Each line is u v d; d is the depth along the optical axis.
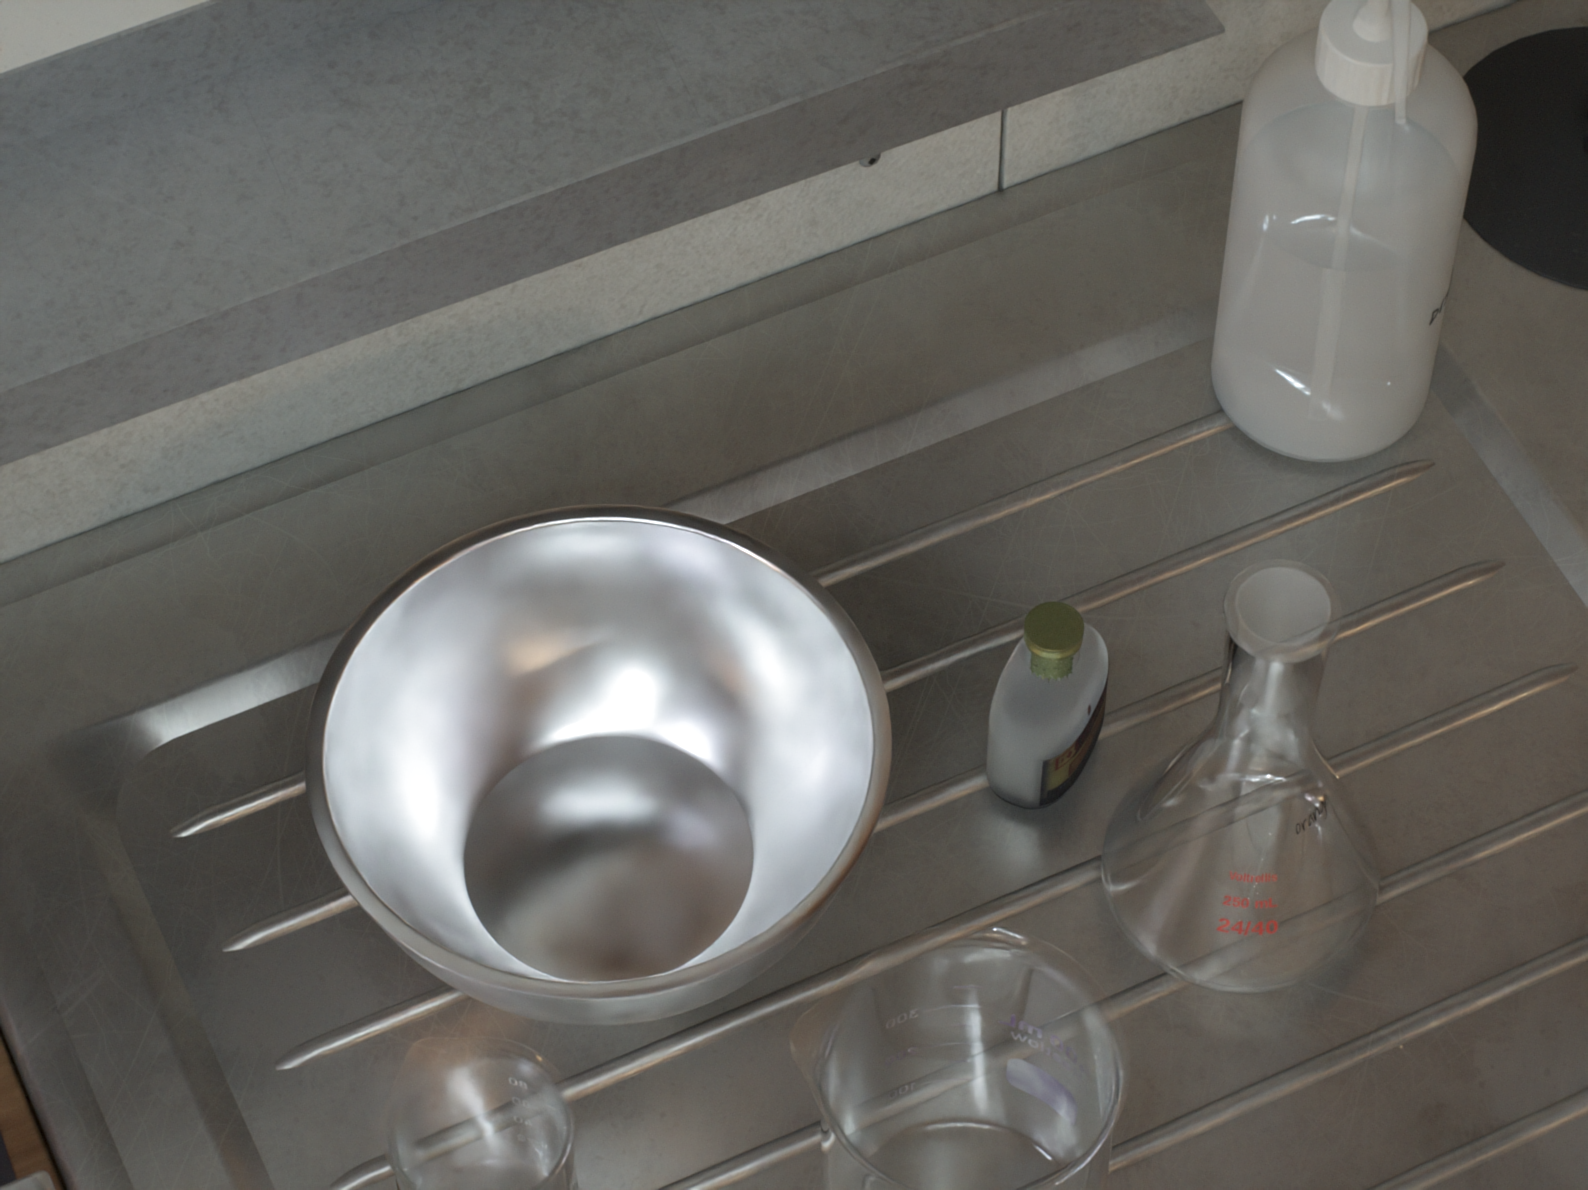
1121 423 1.306
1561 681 1.245
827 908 1.201
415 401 1.304
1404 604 1.260
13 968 1.182
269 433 1.283
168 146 1.120
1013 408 1.309
